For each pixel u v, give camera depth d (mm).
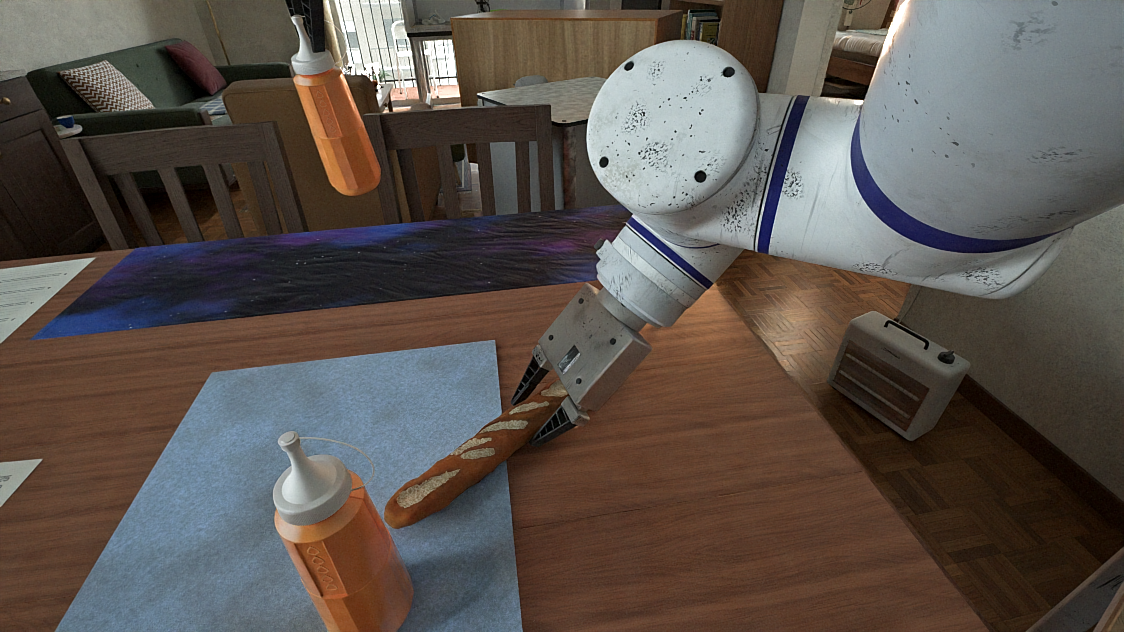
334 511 282
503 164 1465
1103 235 1169
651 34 2193
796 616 370
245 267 842
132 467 498
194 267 846
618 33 2242
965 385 1570
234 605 381
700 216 298
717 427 526
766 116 277
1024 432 1397
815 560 405
